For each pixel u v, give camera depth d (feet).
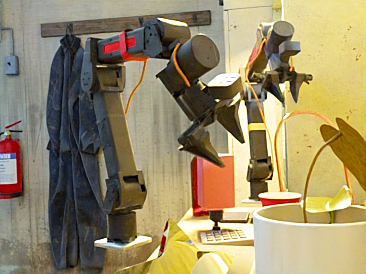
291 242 1.265
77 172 9.304
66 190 9.445
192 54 2.249
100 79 3.067
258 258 1.393
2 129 9.818
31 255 9.744
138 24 9.239
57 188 9.342
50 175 9.478
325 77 4.632
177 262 1.552
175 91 2.464
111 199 2.902
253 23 6.875
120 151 2.983
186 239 1.615
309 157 4.666
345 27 4.596
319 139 4.648
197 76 2.372
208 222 3.715
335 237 1.223
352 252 1.227
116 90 3.124
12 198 9.798
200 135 2.379
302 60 4.667
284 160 5.638
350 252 1.226
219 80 2.356
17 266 9.796
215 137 9.087
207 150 2.437
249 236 2.899
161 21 2.454
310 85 4.657
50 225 9.483
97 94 3.119
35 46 9.678
